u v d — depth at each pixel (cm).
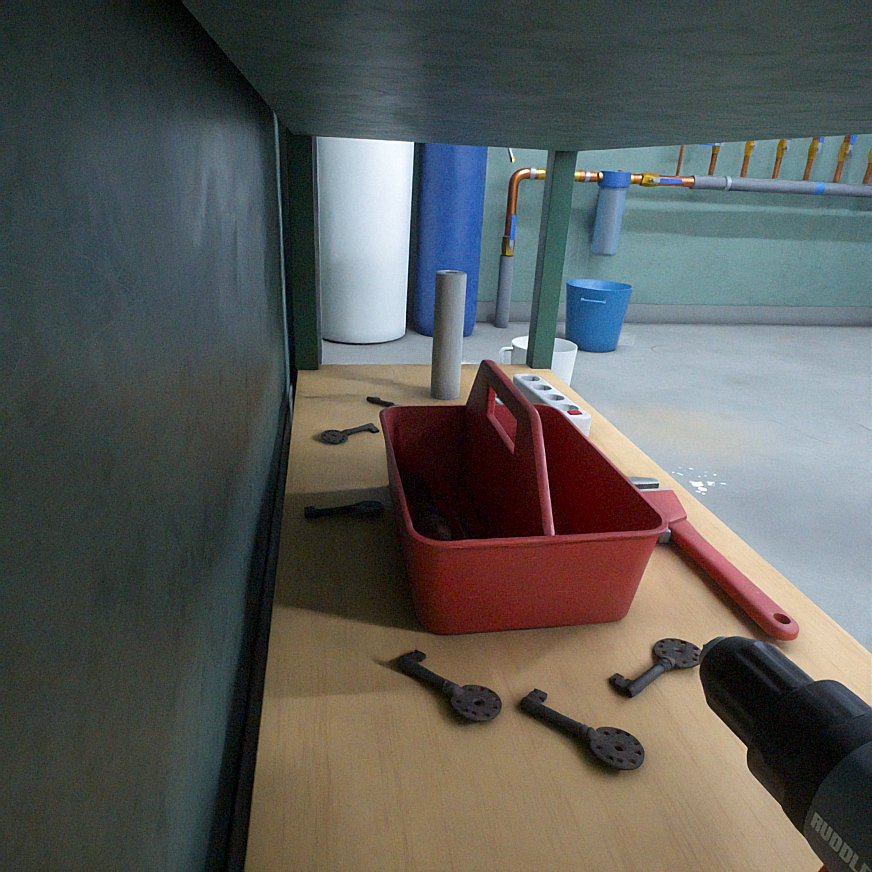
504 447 69.8
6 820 17.2
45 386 20.2
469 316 250.1
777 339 276.2
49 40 21.1
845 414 187.0
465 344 242.3
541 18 23.0
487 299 278.0
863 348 268.2
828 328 304.1
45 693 19.7
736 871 42.0
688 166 270.2
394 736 50.7
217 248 54.1
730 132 66.5
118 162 28.1
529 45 27.8
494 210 263.6
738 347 259.1
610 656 60.4
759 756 27.8
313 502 85.3
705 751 50.8
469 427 86.6
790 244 292.2
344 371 140.9
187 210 42.3
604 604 63.3
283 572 70.4
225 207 59.2
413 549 58.8
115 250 27.4
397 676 56.7
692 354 244.7
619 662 59.7
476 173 228.7
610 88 39.5
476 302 253.8
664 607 67.8
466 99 49.2
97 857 23.7
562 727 51.8
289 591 67.3
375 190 213.2
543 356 149.0
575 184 265.1
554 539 57.5
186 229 41.9
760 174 276.9
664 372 219.4
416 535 56.8
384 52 31.3
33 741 18.9
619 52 28.4
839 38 23.7
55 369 21.0
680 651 60.8
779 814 46.0
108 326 26.3
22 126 19.1
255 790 45.7
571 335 242.7
